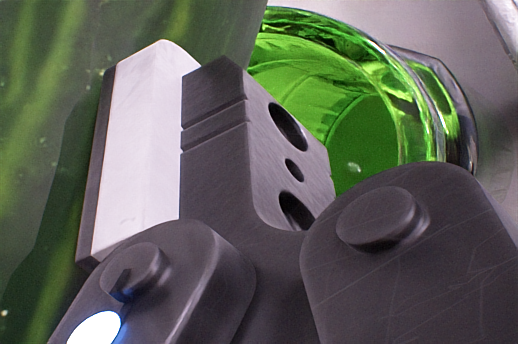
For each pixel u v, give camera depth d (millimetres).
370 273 61
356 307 59
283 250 75
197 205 87
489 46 348
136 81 102
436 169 64
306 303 70
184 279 71
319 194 97
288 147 98
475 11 350
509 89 347
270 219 83
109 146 95
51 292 113
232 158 89
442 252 59
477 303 54
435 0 353
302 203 92
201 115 98
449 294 56
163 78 103
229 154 90
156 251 72
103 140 96
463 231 59
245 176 86
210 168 90
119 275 73
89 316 74
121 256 74
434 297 56
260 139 93
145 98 98
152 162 89
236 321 71
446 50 352
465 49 350
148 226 81
